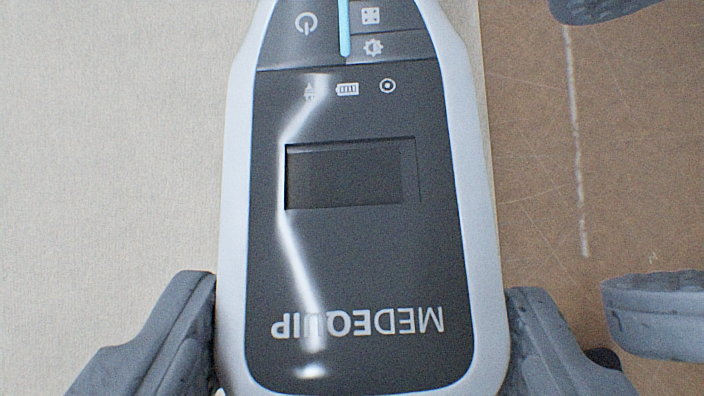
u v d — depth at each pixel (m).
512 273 0.297
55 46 0.322
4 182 0.313
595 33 0.310
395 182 0.088
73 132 0.315
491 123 0.307
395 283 0.081
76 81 0.319
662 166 0.300
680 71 0.306
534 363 0.072
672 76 0.305
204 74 0.316
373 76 0.094
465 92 0.094
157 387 0.064
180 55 0.318
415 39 0.095
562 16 0.083
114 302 0.303
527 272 0.297
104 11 0.323
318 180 0.090
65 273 0.306
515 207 0.301
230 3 0.320
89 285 0.304
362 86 0.093
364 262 0.082
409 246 0.083
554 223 0.299
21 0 0.326
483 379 0.076
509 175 0.303
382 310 0.079
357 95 0.093
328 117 0.092
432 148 0.088
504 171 0.303
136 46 0.319
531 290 0.089
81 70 0.319
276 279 0.082
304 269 0.083
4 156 0.315
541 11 0.313
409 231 0.083
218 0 0.321
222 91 0.314
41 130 0.316
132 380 0.063
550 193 0.301
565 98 0.307
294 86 0.094
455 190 0.085
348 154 0.091
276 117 0.092
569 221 0.299
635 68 0.307
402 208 0.085
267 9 0.100
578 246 0.297
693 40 0.307
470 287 0.080
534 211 0.300
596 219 0.298
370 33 0.097
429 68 0.093
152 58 0.318
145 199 0.309
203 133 0.312
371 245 0.083
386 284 0.081
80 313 0.303
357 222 0.085
